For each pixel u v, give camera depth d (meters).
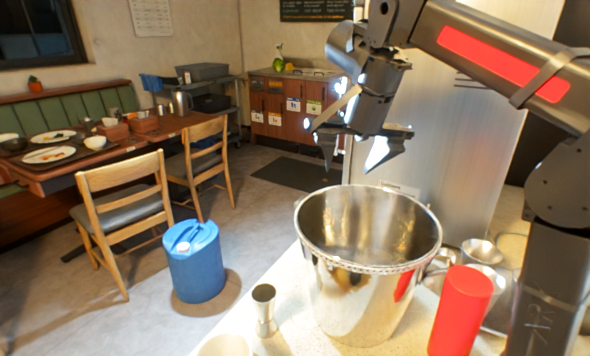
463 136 0.625
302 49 3.682
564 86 0.244
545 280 0.291
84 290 1.763
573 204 0.245
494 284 0.565
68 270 1.904
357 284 0.420
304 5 3.454
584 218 0.241
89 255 1.841
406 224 0.565
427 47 0.324
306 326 0.551
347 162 0.784
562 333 0.291
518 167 1.021
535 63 0.254
